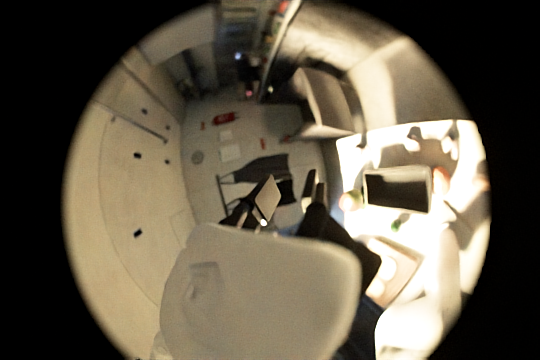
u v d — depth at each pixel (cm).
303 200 7.0
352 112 77.3
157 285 30.5
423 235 10.7
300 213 176.0
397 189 21.4
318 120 61.3
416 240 13.6
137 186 35.3
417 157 10.1
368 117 62.2
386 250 25.9
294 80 56.7
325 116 59.3
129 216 25.4
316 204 6.4
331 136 92.2
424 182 9.8
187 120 99.5
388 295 18.6
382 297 21.5
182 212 105.0
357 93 53.1
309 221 5.6
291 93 77.7
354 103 66.4
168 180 82.2
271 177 10.9
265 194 10.1
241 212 8.2
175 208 91.4
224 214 146.9
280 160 148.5
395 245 23.3
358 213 43.5
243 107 120.3
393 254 22.1
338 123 63.1
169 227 73.5
